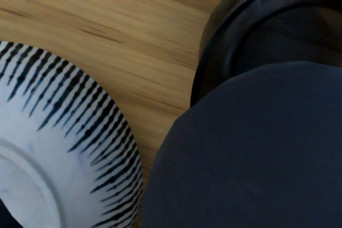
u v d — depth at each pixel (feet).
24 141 0.662
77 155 0.684
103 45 0.767
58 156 0.673
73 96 0.711
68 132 0.685
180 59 0.770
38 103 0.682
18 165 0.655
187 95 0.781
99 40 0.766
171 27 0.761
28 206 0.672
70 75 0.738
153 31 0.762
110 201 0.711
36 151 0.664
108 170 0.709
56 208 0.665
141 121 0.789
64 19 0.761
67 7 0.757
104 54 0.770
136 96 0.782
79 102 0.711
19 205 0.672
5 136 0.658
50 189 0.661
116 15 0.758
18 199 0.671
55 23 0.762
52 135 0.675
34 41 0.767
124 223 0.742
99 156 0.702
